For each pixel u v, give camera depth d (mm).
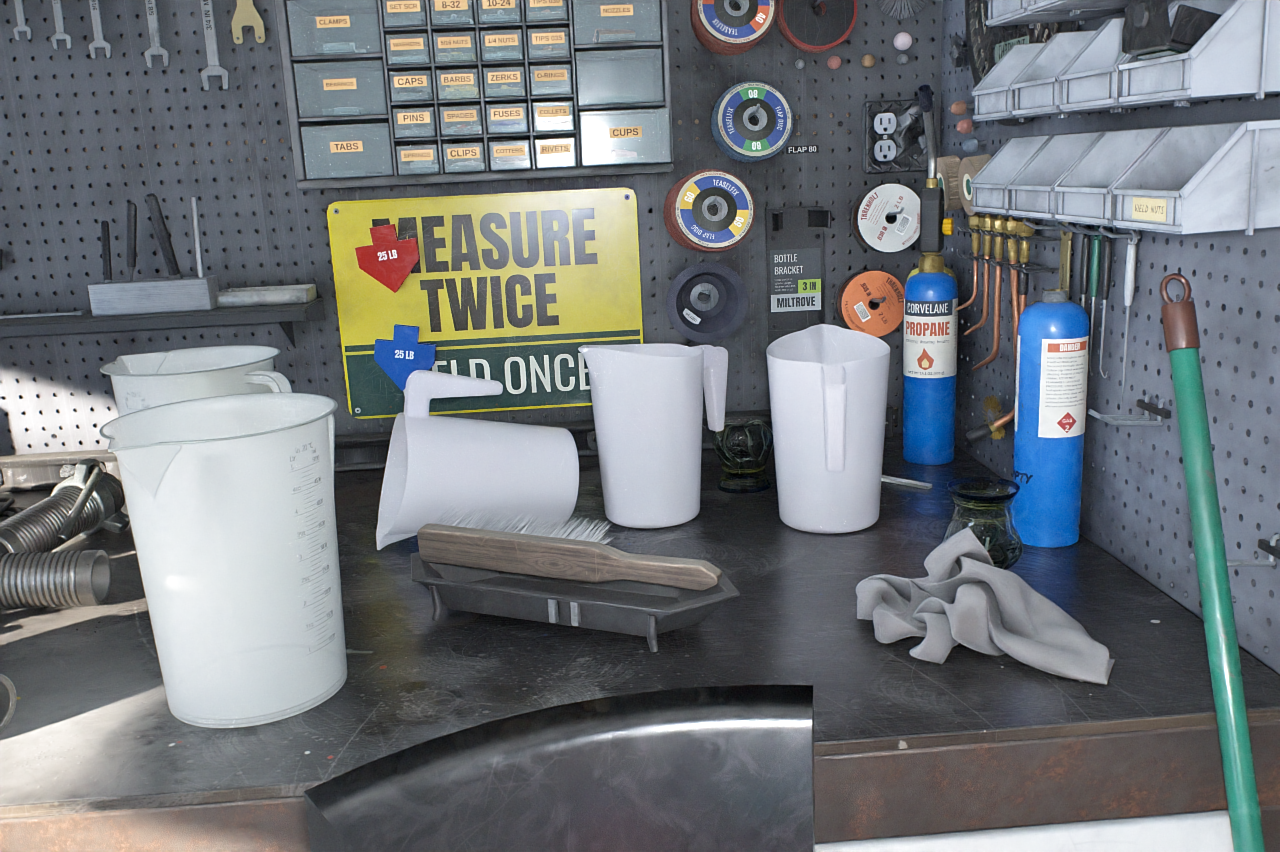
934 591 1038
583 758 681
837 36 1619
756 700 713
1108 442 1215
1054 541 1250
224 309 1592
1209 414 1017
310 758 875
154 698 991
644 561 1062
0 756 902
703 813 702
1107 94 897
